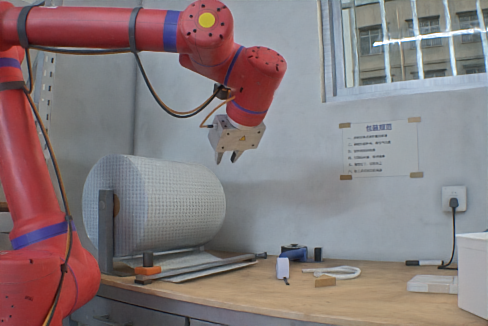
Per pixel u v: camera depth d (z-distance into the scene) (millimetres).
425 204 1445
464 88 1391
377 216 1541
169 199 1280
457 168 1391
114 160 1293
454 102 1409
